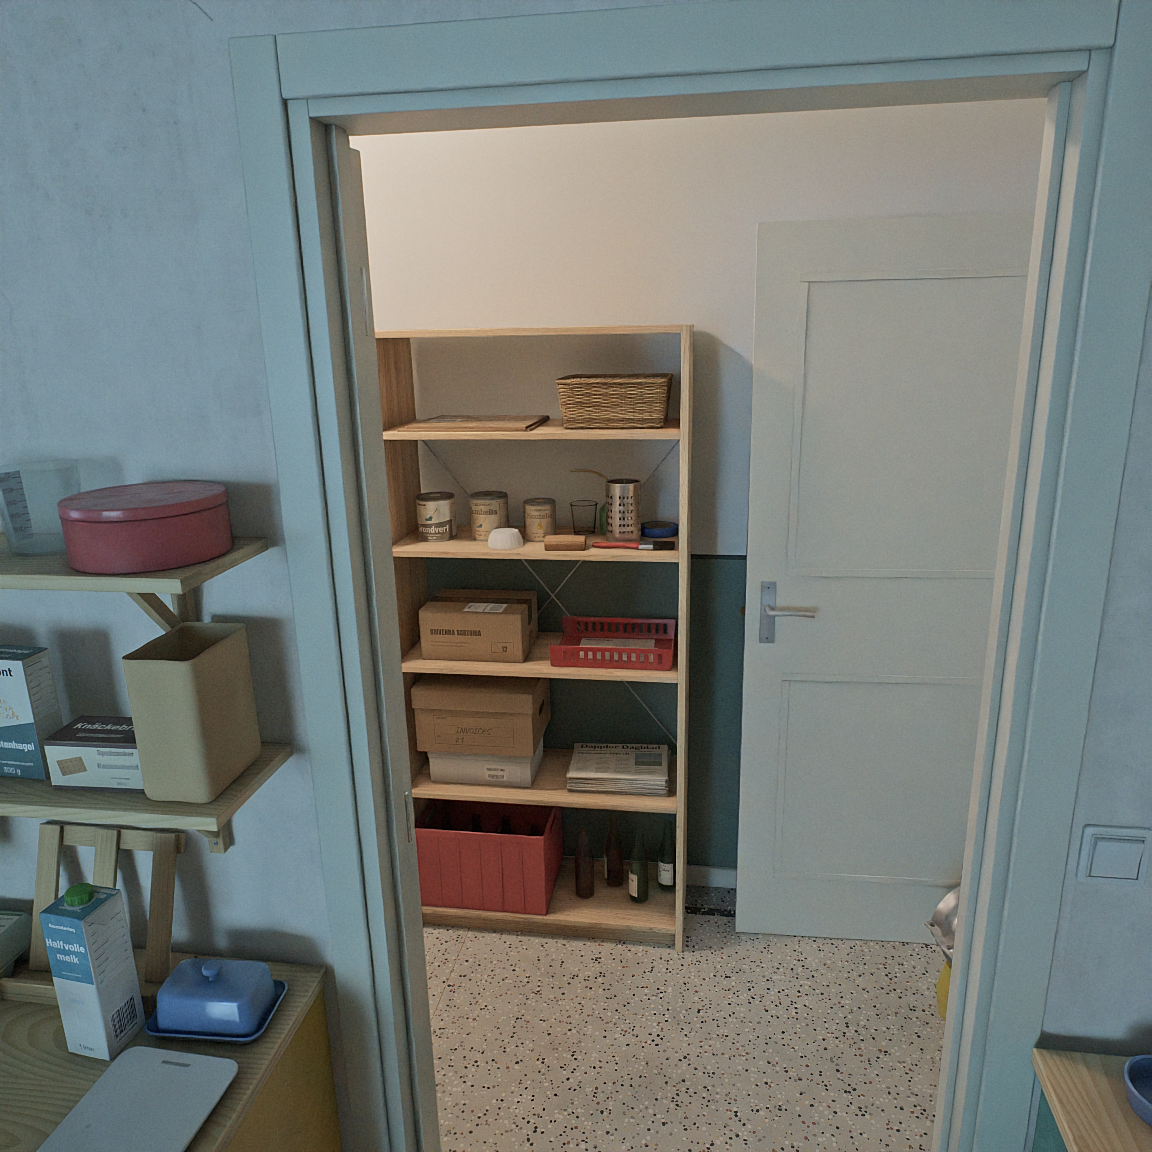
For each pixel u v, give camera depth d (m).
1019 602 1.072
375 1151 1.440
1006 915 1.157
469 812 2.981
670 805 2.533
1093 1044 1.202
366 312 1.219
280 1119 1.237
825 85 0.941
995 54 0.903
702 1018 2.394
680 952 2.645
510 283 2.527
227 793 1.125
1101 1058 1.155
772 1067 2.233
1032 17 0.886
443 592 2.698
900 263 2.156
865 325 2.204
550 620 2.789
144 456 1.179
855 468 2.301
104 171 1.083
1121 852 1.105
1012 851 1.133
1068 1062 1.150
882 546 2.348
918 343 2.200
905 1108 2.110
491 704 2.543
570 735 2.887
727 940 2.691
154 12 1.024
